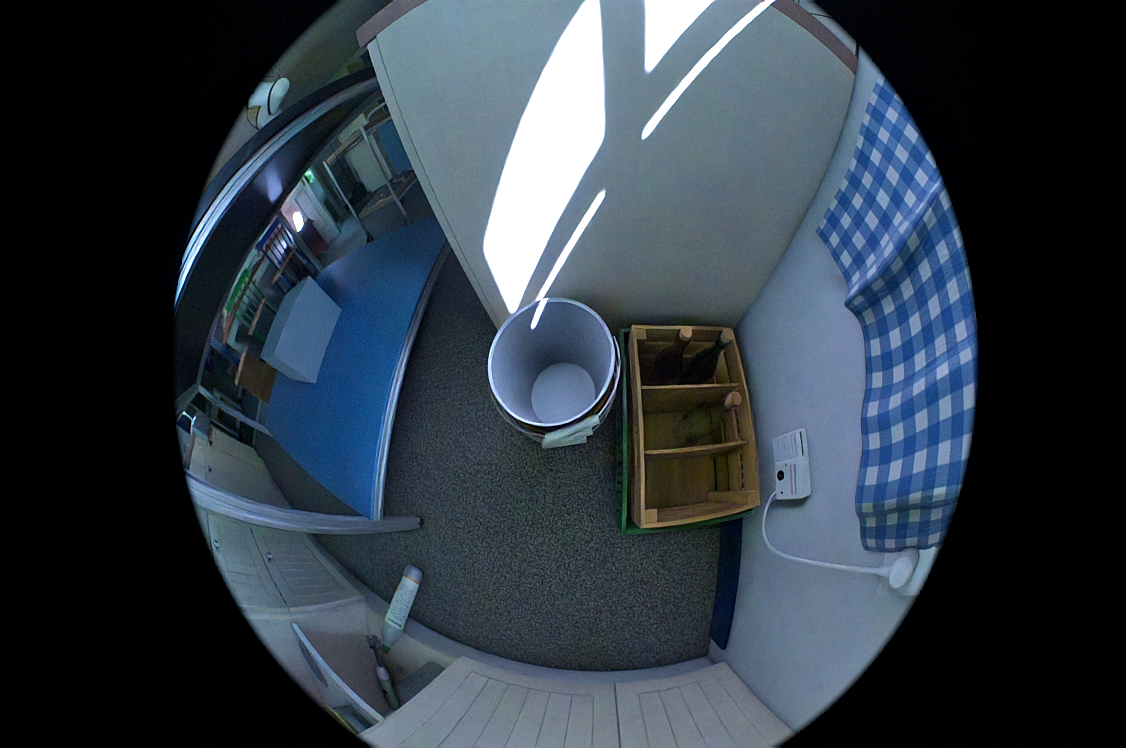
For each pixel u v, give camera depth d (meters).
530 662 0.351
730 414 0.459
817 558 0.153
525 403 0.532
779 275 0.336
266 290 0.987
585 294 0.482
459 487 0.591
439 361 0.768
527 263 0.413
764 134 0.154
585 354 0.554
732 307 0.468
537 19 0.085
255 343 0.885
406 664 0.217
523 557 0.505
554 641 0.388
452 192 0.278
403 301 0.601
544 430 0.404
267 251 0.686
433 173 0.244
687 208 0.290
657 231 0.336
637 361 0.452
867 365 0.118
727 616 0.305
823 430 0.222
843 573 0.086
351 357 0.541
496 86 0.155
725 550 0.426
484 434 0.653
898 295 0.061
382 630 0.232
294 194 0.884
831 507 0.165
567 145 0.230
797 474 0.245
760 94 0.110
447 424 0.672
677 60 0.115
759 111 0.130
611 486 0.572
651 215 0.312
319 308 0.530
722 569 0.410
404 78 0.108
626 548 0.500
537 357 0.569
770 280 0.368
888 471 0.058
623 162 0.245
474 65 0.125
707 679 0.182
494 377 0.412
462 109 0.173
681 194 0.272
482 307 0.847
